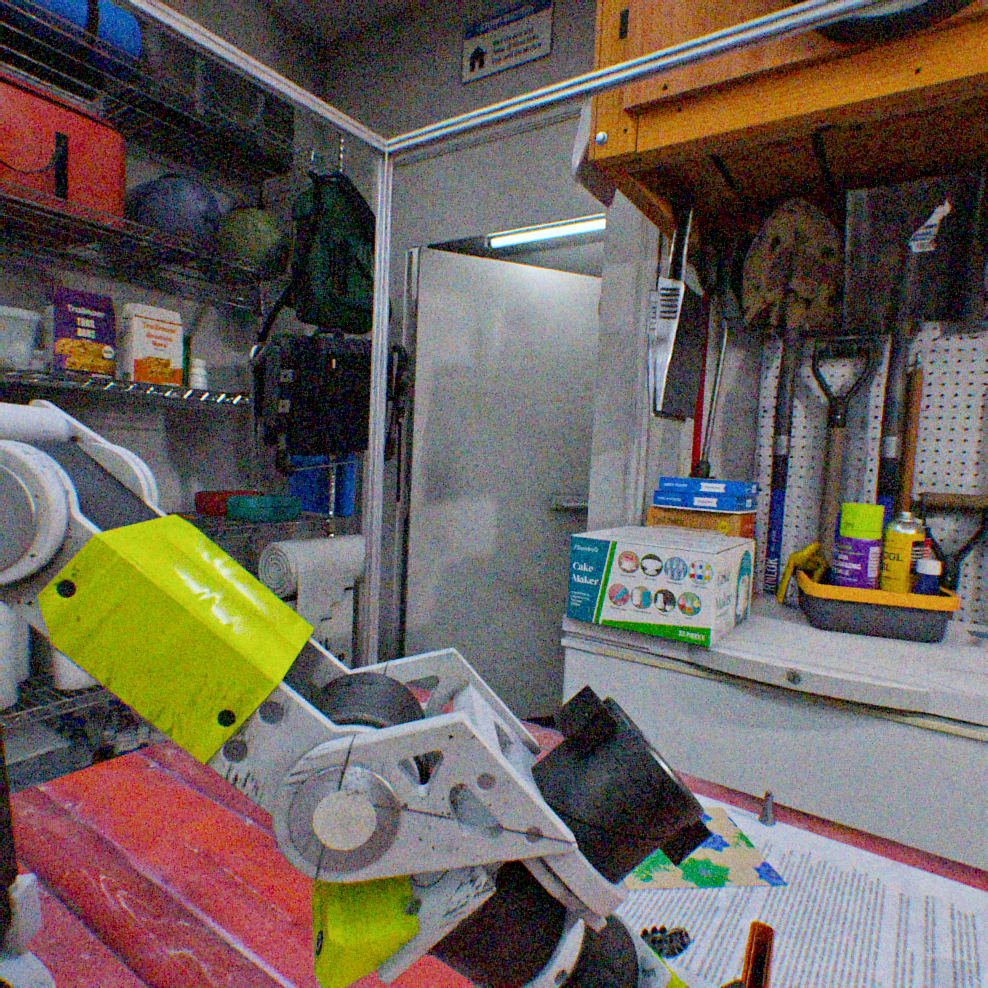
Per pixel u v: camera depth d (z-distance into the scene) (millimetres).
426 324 2398
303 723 219
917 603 1122
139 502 255
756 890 590
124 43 1532
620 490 1920
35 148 1436
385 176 1040
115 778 731
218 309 2259
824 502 1553
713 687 1077
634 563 1120
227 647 211
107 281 1949
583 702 262
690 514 1454
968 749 887
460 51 2193
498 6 2103
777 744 1024
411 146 1011
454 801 262
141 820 653
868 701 929
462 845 218
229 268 1890
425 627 2498
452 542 2510
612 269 1910
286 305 1899
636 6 1161
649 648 1131
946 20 914
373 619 1104
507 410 2550
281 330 2485
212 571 245
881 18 917
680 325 1448
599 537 1169
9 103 1390
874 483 1538
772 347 1653
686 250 1536
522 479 2600
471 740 215
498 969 239
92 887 553
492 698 290
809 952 517
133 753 791
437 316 2411
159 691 210
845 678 941
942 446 1461
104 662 207
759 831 686
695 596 1060
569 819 240
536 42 2026
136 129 1856
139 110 1739
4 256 1729
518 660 2664
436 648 2523
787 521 1648
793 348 1558
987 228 1403
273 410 1695
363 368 1901
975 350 1442
